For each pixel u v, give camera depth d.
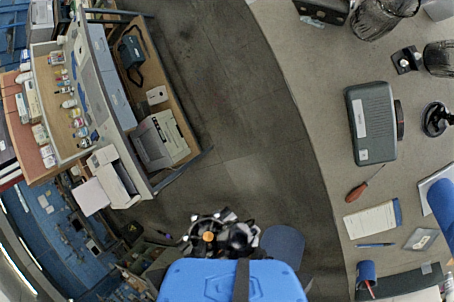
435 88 0.272
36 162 0.941
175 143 1.489
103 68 1.004
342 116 0.397
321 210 1.520
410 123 0.327
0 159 0.658
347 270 0.533
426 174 0.335
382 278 0.470
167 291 0.091
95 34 0.970
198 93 1.625
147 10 1.537
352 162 0.420
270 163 1.571
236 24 1.282
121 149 1.041
